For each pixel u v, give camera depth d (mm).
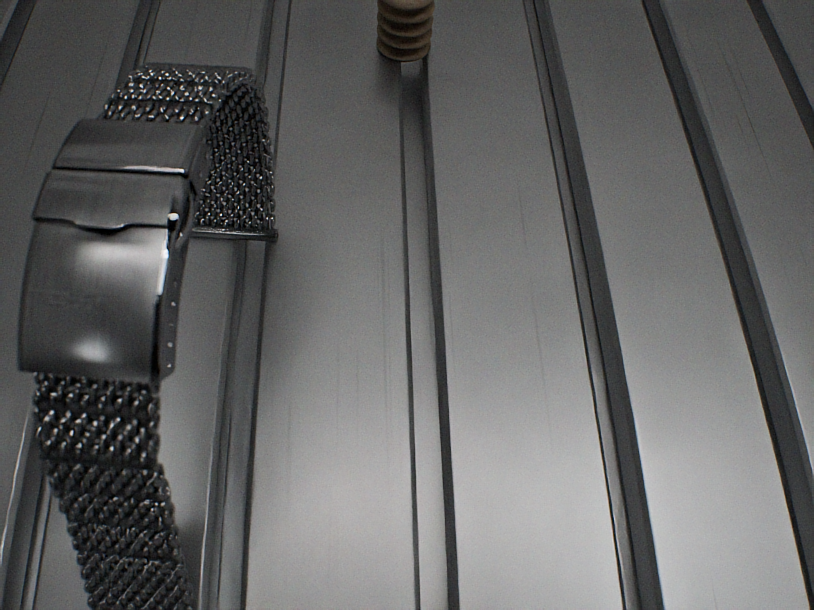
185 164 105
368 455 158
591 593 146
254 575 144
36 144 195
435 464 169
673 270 187
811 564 158
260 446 157
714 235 193
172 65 135
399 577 145
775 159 209
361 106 208
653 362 173
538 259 186
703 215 197
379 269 181
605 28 233
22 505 150
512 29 230
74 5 225
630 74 223
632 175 202
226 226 180
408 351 171
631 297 182
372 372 167
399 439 160
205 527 148
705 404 168
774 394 177
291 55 217
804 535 162
